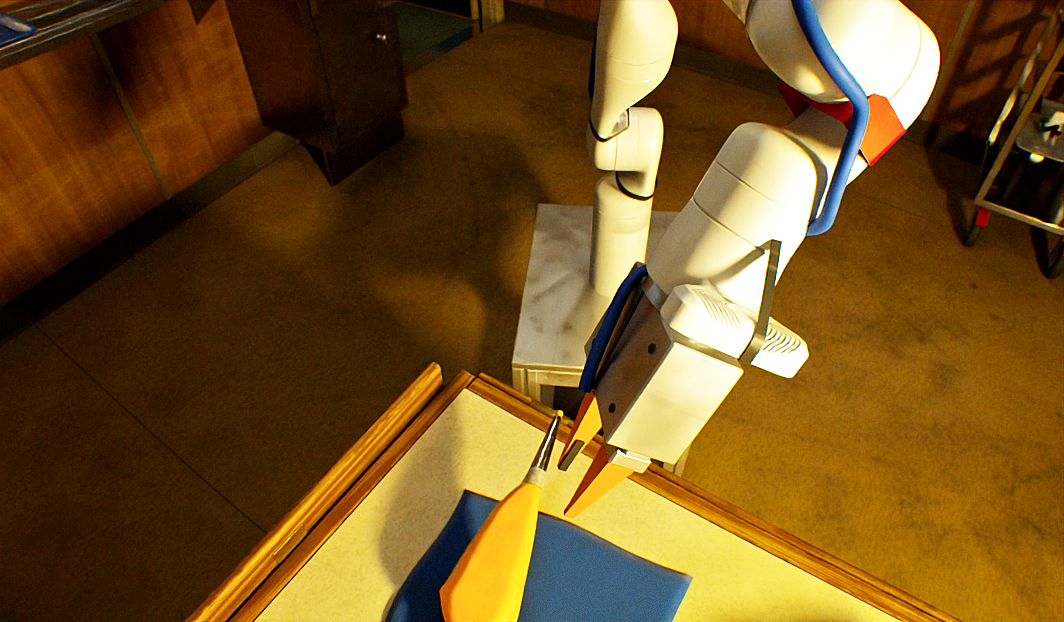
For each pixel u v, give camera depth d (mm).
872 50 307
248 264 1994
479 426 714
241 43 2051
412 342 1775
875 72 316
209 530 1382
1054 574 1297
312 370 1705
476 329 1809
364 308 1863
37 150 1652
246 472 1488
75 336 1780
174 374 1688
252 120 2245
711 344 341
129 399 1627
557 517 638
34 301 1798
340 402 1635
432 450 692
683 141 2470
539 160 2375
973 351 1743
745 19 376
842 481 1473
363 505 646
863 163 351
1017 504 1414
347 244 2056
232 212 2178
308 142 2188
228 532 1381
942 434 1555
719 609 572
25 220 1694
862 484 1465
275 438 1556
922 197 2246
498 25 3225
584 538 622
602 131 867
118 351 1742
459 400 738
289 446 1542
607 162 926
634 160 920
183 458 1509
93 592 1273
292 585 585
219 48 2012
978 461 1498
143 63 1814
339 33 1945
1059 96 2106
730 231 363
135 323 1817
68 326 1807
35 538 1352
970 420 1582
